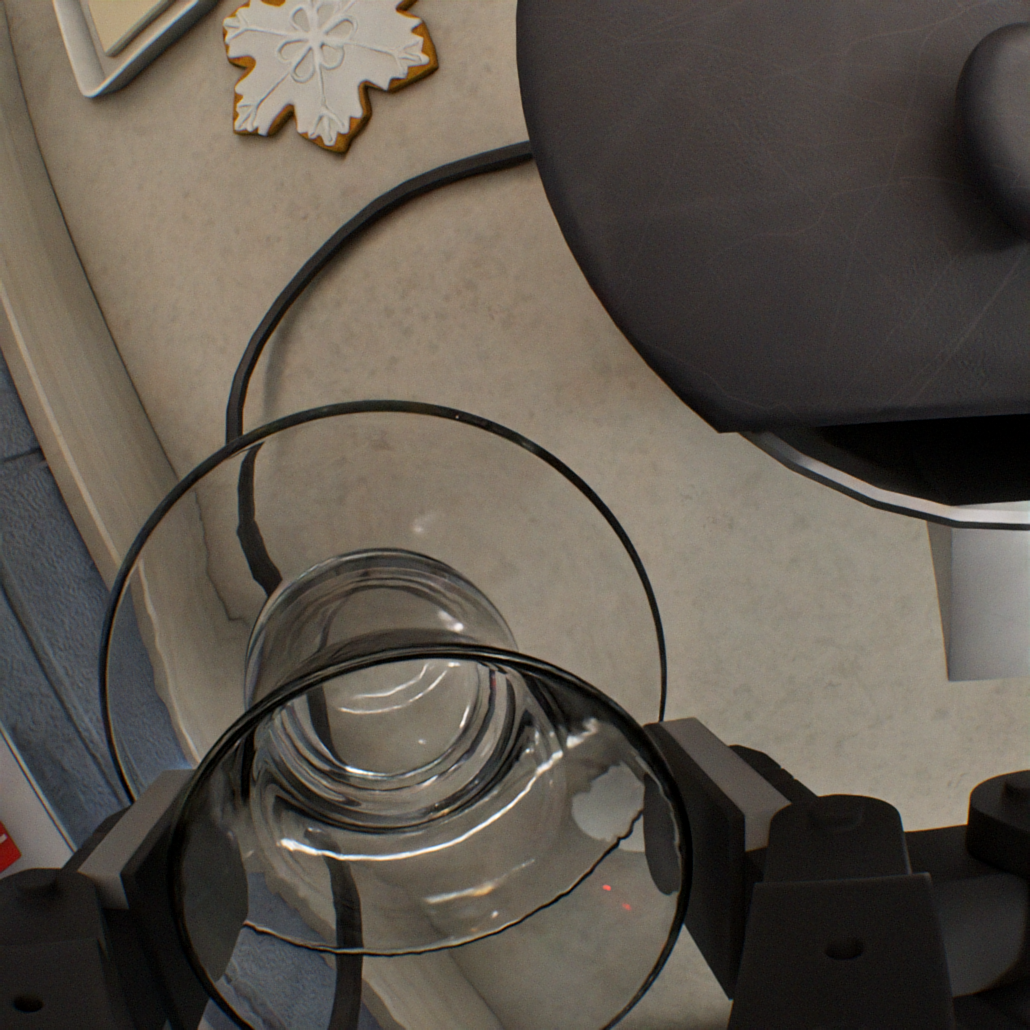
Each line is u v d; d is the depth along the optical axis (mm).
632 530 329
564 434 327
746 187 87
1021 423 168
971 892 63
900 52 76
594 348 315
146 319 370
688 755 97
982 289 82
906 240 83
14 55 357
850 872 61
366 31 297
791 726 331
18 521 315
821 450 120
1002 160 61
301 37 303
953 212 80
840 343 90
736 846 78
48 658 305
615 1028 405
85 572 339
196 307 360
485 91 299
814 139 82
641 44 86
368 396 347
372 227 327
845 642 316
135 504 355
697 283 93
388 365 341
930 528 120
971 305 83
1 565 299
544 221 307
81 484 332
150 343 373
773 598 320
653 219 92
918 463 129
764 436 104
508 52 293
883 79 78
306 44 304
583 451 327
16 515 315
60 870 70
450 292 325
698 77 85
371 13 295
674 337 97
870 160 81
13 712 279
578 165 95
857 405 93
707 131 87
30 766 276
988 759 309
